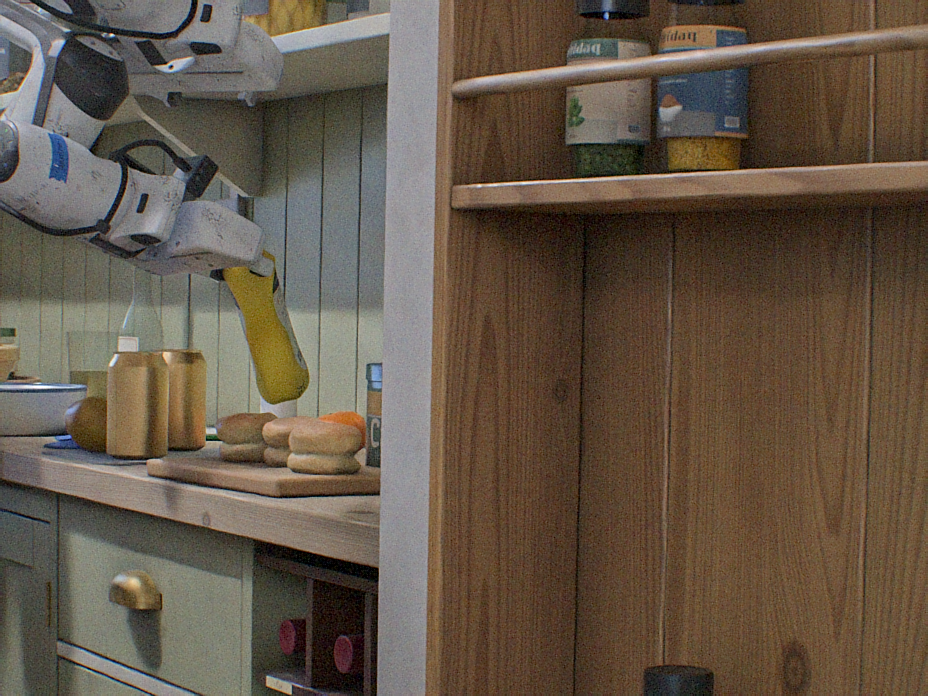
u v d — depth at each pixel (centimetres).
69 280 361.1
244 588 209.0
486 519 119.9
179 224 230.5
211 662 215.5
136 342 312.4
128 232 226.1
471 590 119.5
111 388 243.5
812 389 107.6
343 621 200.5
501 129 119.6
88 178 224.2
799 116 108.4
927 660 100.9
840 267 106.0
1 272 389.7
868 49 91.7
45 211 223.6
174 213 225.2
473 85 116.1
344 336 281.0
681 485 116.0
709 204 106.2
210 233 227.4
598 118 112.4
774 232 110.0
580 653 123.2
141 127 336.5
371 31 223.8
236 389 307.5
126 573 229.2
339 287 282.2
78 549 245.1
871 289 104.5
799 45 95.2
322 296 286.1
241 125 299.2
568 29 121.8
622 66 105.6
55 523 250.8
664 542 117.3
